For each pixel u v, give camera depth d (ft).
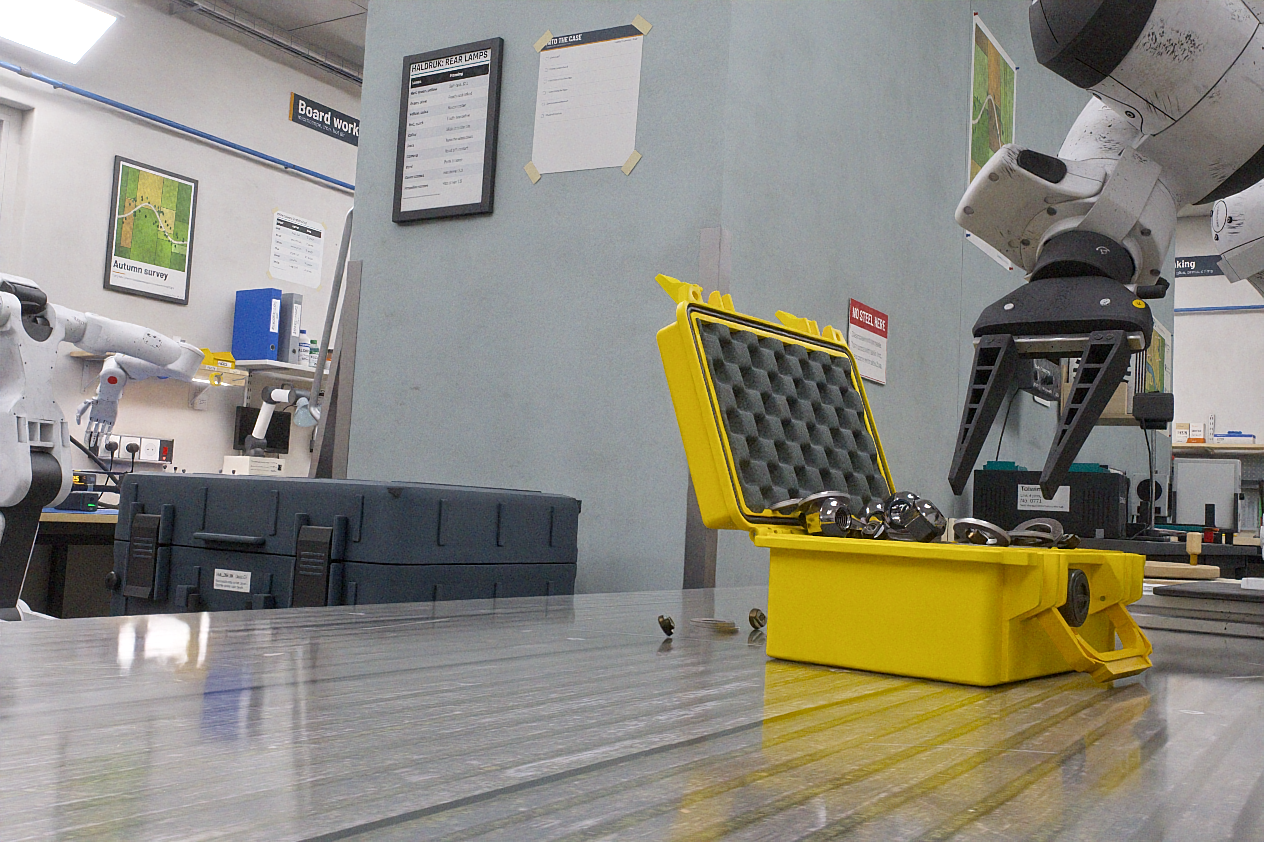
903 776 1.199
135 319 15.630
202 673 1.629
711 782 1.125
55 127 14.693
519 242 6.885
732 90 6.303
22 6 13.576
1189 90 2.382
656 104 6.482
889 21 8.525
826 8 7.585
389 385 7.307
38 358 10.920
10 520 10.646
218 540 5.234
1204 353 24.740
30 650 1.762
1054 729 1.541
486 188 6.993
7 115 14.442
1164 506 15.504
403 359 7.267
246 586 5.205
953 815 1.046
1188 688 2.054
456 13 7.313
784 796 1.084
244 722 1.297
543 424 6.671
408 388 7.223
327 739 1.230
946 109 9.606
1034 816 1.058
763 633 2.643
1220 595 3.259
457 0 7.319
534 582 5.585
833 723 1.496
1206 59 2.351
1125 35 2.361
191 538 5.415
